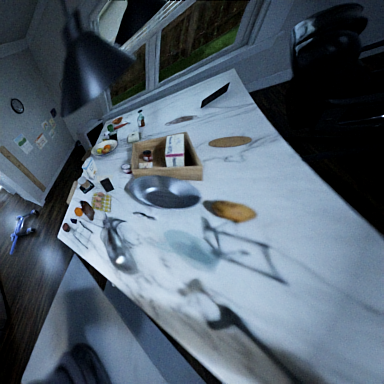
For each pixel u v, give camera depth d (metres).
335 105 0.931
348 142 1.202
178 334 0.484
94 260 0.699
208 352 0.454
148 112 1.431
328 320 0.431
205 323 0.476
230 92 1.050
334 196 0.547
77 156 3.306
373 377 0.393
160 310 0.519
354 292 0.443
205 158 0.783
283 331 0.437
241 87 1.036
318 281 0.462
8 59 2.351
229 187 0.652
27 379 0.657
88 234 0.803
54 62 2.633
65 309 0.692
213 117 0.960
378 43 1.065
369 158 1.166
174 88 2.116
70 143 3.765
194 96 1.218
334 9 0.926
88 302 0.655
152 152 0.980
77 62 0.355
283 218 0.546
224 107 0.978
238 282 0.494
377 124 0.942
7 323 1.584
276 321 0.446
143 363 0.514
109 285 1.221
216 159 0.756
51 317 0.711
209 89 1.185
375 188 1.073
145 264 0.596
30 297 1.579
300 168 0.619
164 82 2.199
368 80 0.881
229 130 0.842
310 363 0.412
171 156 0.735
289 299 0.457
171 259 0.573
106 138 1.489
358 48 0.837
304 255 0.490
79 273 0.740
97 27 2.155
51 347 0.656
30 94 2.661
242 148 0.745
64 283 0.756
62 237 0.898
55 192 2.684
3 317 1.507
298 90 0.943
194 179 0.718
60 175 3.104
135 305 1.091
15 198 3.801
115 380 0.527
